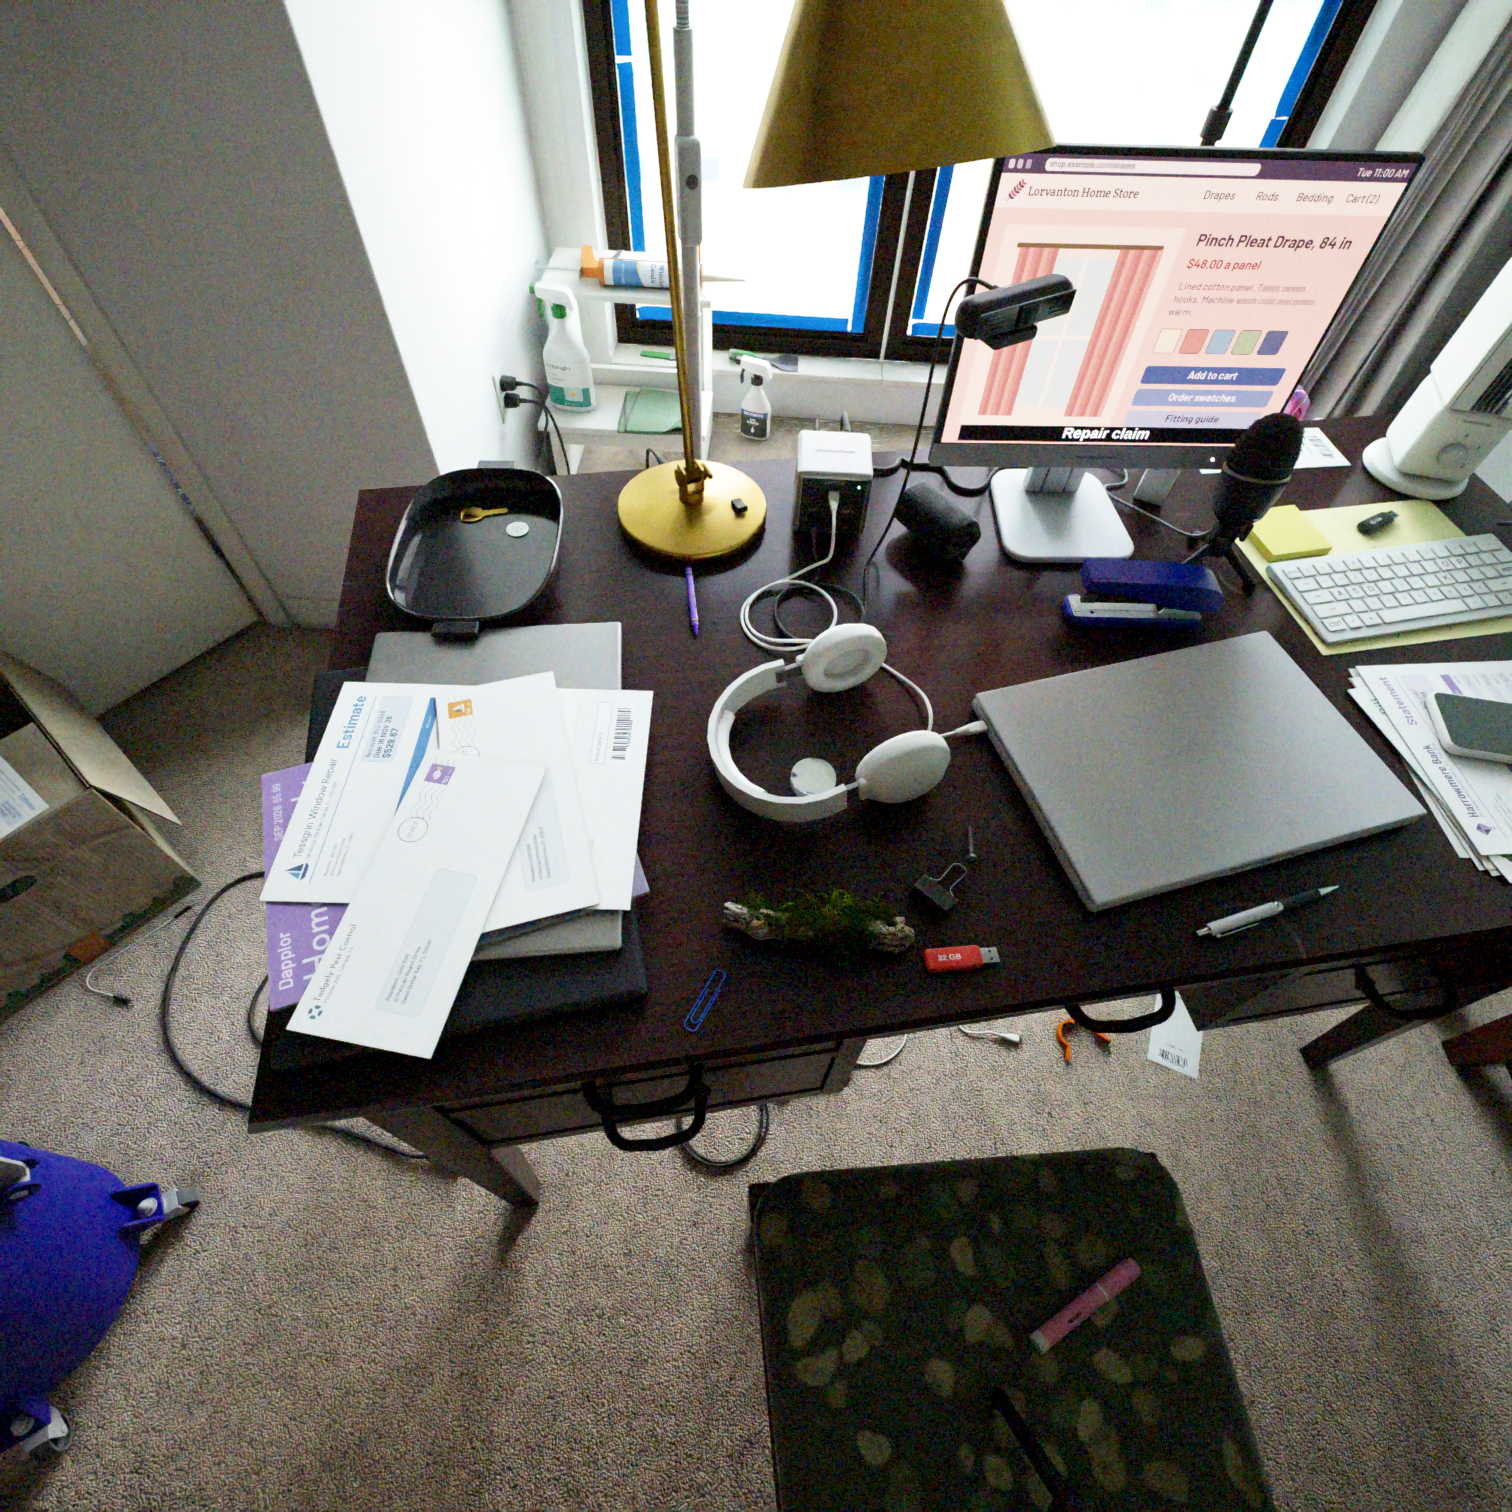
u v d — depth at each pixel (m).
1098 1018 1.370
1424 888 0.681
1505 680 0.813
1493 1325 1.137
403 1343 1.090
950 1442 0.691
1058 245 0.685
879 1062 1.315
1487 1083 1.327
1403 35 1.601
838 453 0.869
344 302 1.237
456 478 0.909
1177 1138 1.265
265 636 1.808
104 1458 1.015
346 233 1.156
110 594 1.549
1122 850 0.670
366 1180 1.200
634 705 0.730
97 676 1.611
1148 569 0.810
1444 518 0.965
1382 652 0.837
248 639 1.801
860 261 2.098
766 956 0.630
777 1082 0.834
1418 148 1.640
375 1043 0.552
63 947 1.318
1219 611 0.865
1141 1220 0.793
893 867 0.678
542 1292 1.127
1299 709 0.762
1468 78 1.542
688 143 0.896
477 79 1.523
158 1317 1.098
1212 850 0.672
